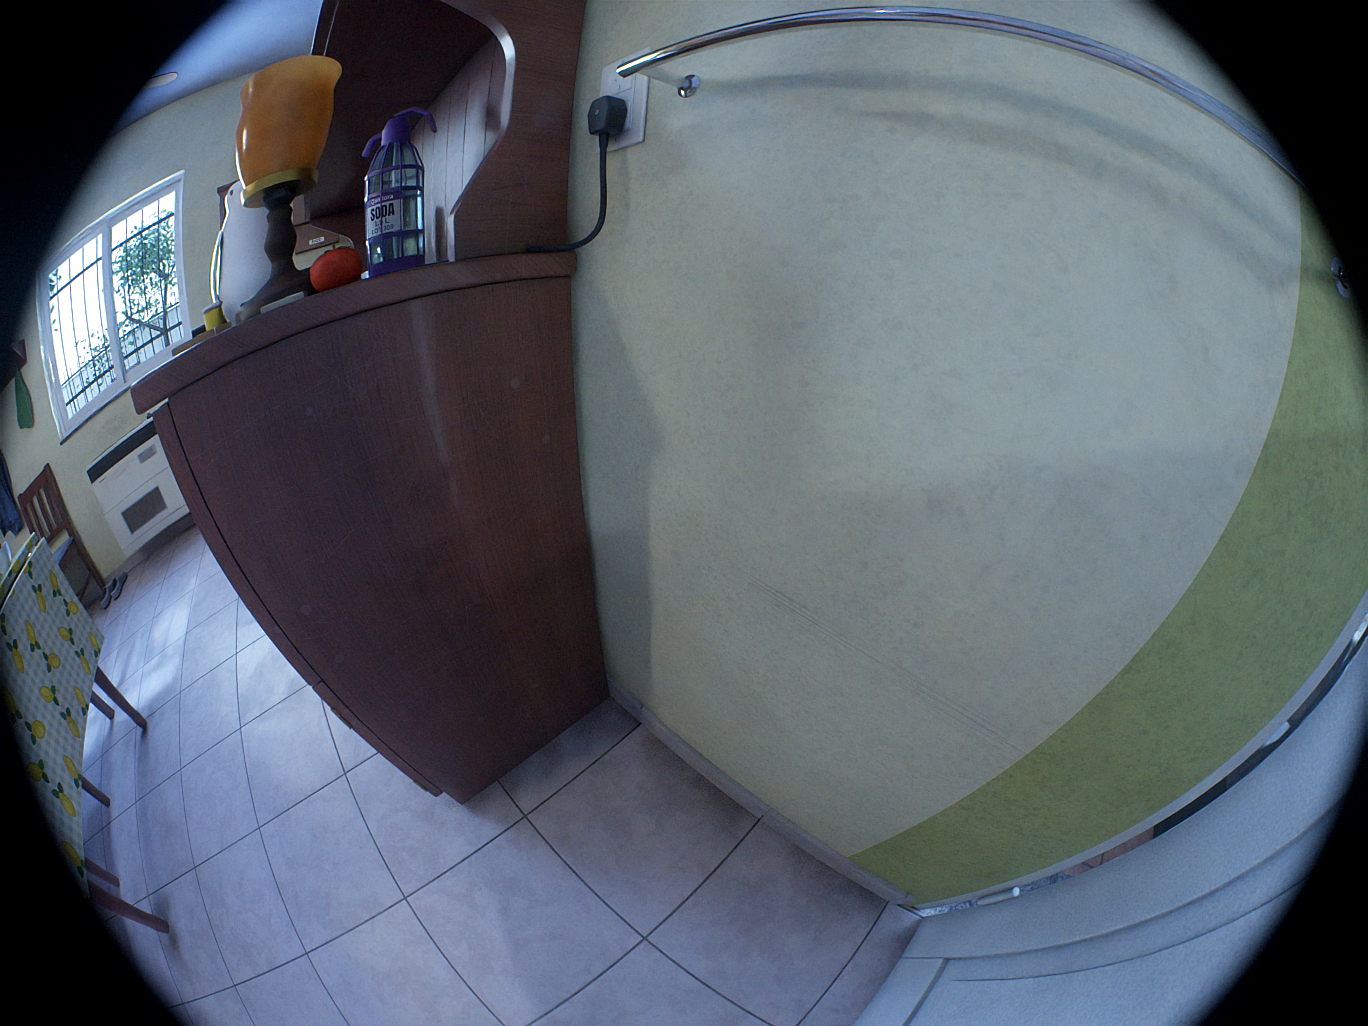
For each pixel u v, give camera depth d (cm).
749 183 22.6
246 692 63.5
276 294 20.2
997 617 24.5
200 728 47.4
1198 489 10.6
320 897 34.3
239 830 34.7
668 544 48.8
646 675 71.2
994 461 21.0
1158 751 14.7
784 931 47.9
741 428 34.2
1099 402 14.5
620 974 40.3
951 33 7.1
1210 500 10.0
